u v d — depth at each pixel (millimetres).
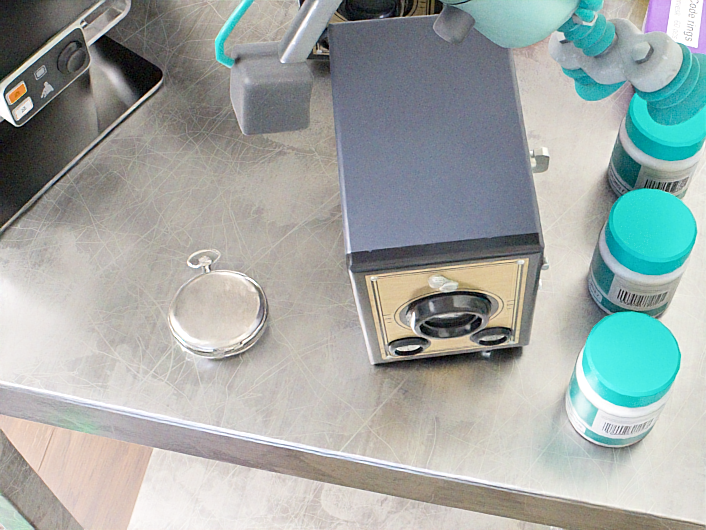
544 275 574
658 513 531
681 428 554
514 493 524
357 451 508
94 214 527
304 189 563
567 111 626
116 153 545
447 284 451
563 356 556
